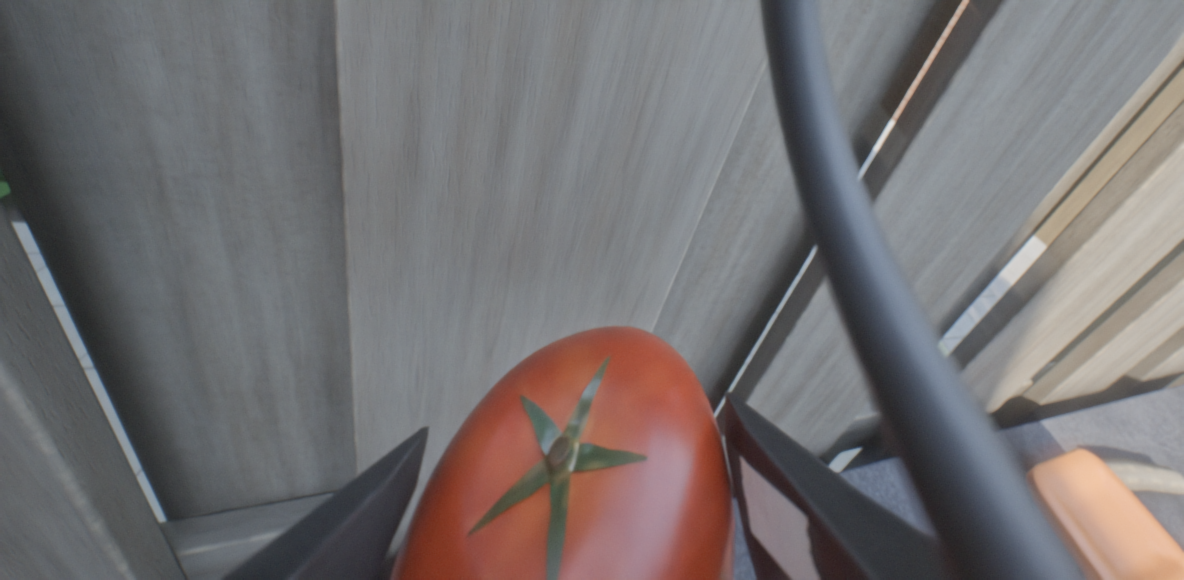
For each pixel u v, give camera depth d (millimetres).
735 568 254
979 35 157
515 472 64
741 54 132
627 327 92
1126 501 317
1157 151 249
